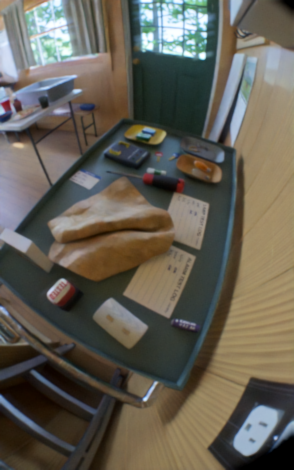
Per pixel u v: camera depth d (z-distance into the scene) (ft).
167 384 0.595
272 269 0.537
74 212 1.264
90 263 1.004
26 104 4.247
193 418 0.386
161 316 0.867
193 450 0.196
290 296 0.352
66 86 3.955
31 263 1.086
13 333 2.114
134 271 1.030
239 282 0.817
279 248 0.534
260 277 0.614
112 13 2.672
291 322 0.288
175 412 0.541
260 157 0.994
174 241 1.116
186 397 0.581
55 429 1.175
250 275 0.722
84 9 2.533
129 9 2.531
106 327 0.757
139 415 0.875
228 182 1.378
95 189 1.427
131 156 1.525
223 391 0.382
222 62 2.726
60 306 0.836
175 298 0.909
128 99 5.193
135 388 1.603
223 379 0.445
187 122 5.089
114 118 6.109
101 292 0.974
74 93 4.220
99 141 1.751
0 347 1.374
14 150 7.314
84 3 2.337
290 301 0.341
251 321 0.521
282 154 0.641
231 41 2.074
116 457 0.458
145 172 1.497
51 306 0.939
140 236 1.003
